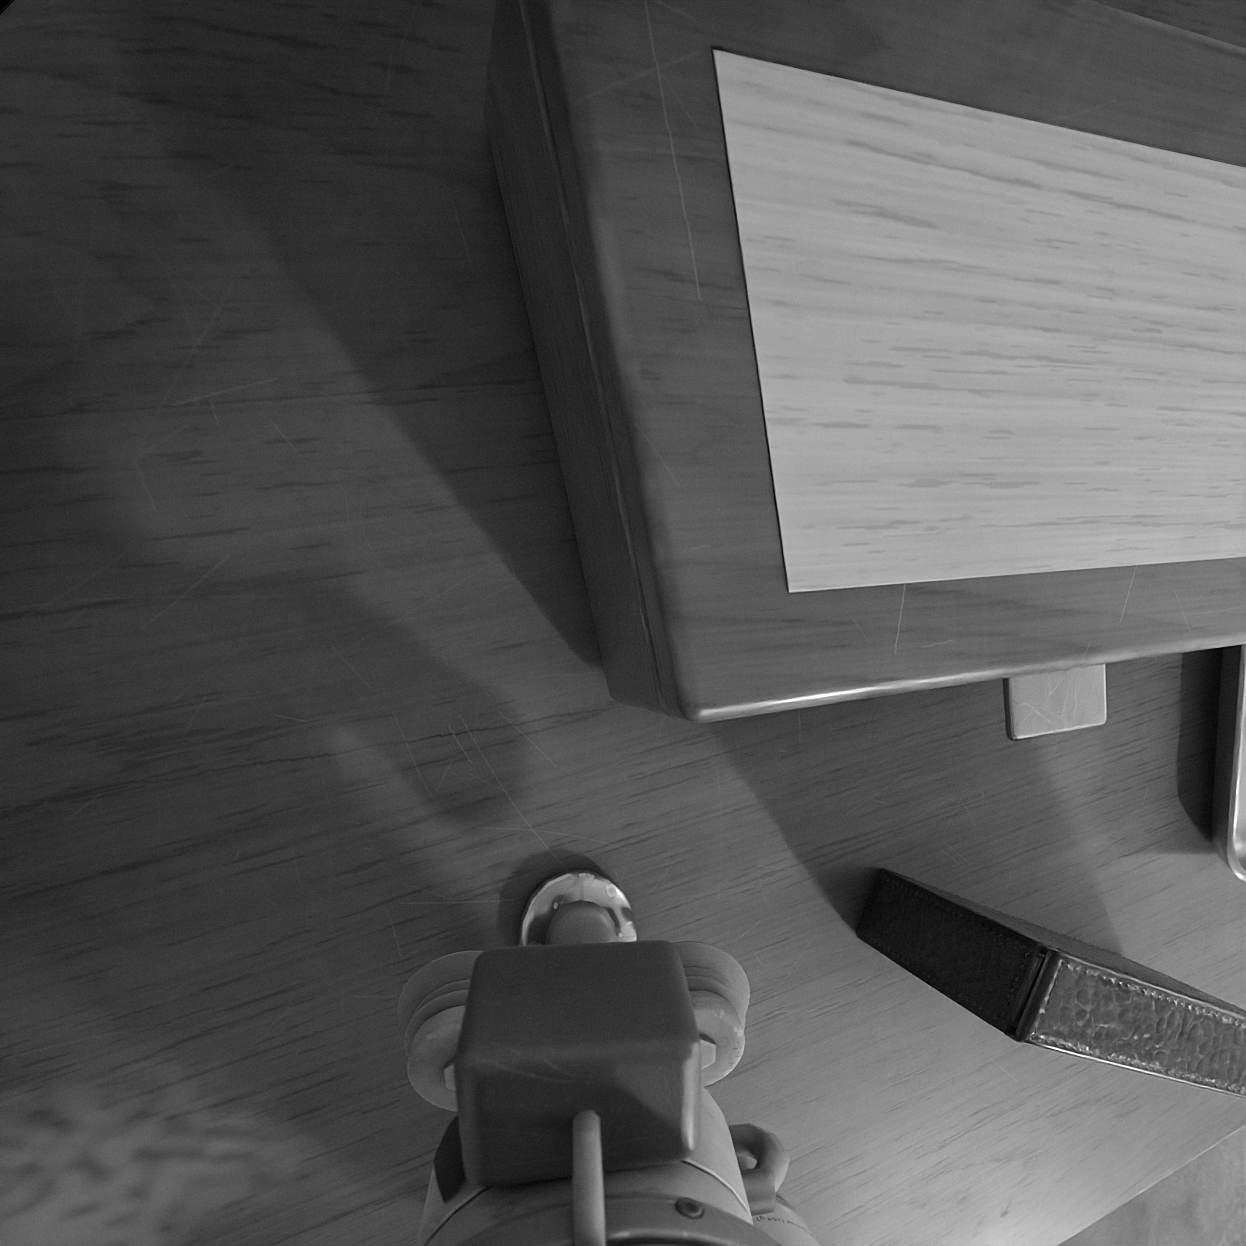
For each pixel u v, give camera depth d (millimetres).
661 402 152
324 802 211
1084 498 201
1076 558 204
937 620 190
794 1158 308
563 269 162
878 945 279
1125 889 358
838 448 169
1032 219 177
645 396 150
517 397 210
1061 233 181
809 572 172
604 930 243
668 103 141
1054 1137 374
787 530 168
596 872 248
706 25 141
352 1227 239
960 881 314
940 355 175
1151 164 188
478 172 195
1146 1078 396
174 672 191
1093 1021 228
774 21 146
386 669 210
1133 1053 240
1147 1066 244
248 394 185
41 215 164
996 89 167
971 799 308
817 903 287
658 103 141
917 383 174
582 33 133
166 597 187
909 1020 319
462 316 200
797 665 177
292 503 193
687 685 167
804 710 268
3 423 169
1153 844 360
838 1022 303
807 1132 308
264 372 186
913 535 182
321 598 200
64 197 165
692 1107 125
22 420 170
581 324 161
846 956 298
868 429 171
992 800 312
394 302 194
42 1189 202
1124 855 353
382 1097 234
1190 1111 419
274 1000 216
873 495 175
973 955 238
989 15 163
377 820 217
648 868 255
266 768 203
